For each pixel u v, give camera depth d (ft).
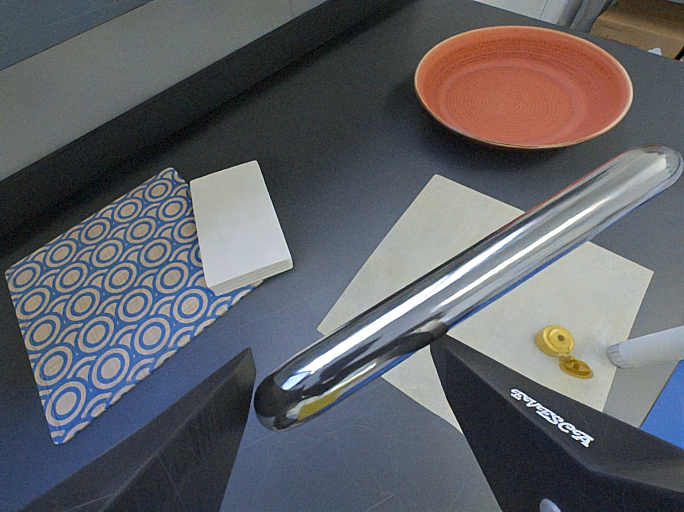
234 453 0.267
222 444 0.250
